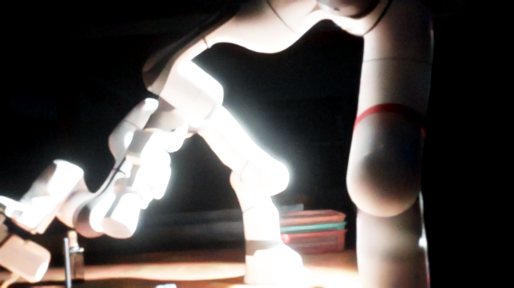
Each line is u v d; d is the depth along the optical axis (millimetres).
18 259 1015
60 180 1062
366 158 639
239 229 3075
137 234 3099
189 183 9269
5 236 1017
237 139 1366
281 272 1400
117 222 894
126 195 877
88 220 1043
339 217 1774
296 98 21048
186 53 866
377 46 702
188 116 976
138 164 873
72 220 1062
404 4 690
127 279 1587
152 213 9069
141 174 934
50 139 20872
